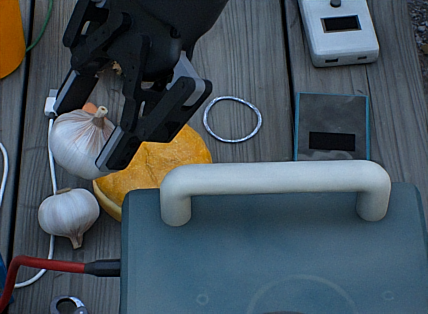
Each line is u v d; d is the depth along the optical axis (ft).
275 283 2.730
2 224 3.753
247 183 2.728
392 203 2.870
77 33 2.941
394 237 2.808
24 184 3.853
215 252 2.785
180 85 2.683
